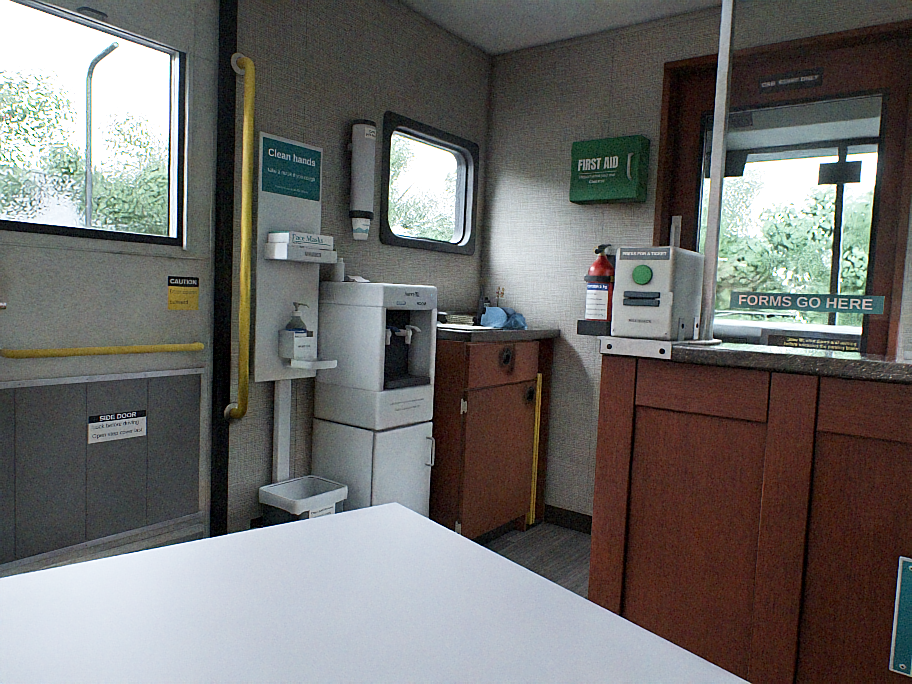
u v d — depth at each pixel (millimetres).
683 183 2674
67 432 1725
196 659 329
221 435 2071
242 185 2006
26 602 379
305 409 2351
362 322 2207
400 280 2709
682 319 1198
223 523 2102
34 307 1646
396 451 2270
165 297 1922
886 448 985
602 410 1250
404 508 574
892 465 981
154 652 334
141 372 1874
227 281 2046
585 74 2821
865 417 993
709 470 1142
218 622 366
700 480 1152
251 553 463
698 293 1273
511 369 2631
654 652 355
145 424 1894
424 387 2368
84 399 1754
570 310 2897
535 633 370
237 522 2154
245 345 2037
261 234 2078
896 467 978
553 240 2937
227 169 2015
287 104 2186
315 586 416
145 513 1916
